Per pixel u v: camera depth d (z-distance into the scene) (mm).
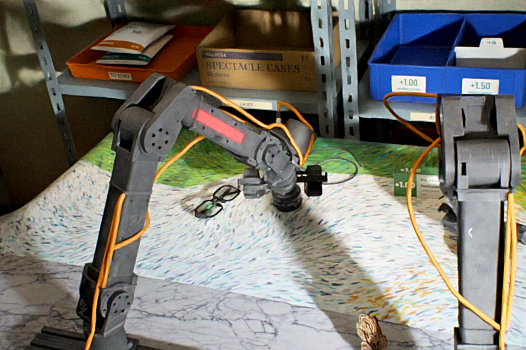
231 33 2439
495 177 945
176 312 1386
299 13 2370
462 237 971
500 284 974
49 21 2850
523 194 1584
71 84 2372
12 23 2915
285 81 2165
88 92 2359
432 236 1496
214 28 2316
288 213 1611
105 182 1796
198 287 1439
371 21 2385
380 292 1374
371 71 2035
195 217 1634
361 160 1756
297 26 2394
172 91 1154
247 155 1309
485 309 983
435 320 1302
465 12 2299
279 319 1343
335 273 1431
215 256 1512
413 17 2293
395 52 2307
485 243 966
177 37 2593
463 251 974
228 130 1260
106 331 1201
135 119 1147
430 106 2012
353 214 1584
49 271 1530
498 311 981
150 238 1587
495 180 947
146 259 1528
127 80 2340
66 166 3207
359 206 1606
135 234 1195
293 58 2120
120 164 1170
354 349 1265
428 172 1584
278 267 1463
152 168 1175
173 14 2649
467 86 1965
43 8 2829
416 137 2495
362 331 1211
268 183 1451
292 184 1454
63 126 2462
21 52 2973
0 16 2918
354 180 1693
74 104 3016
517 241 1280
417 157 1736
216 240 1557
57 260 1557
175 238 1577
